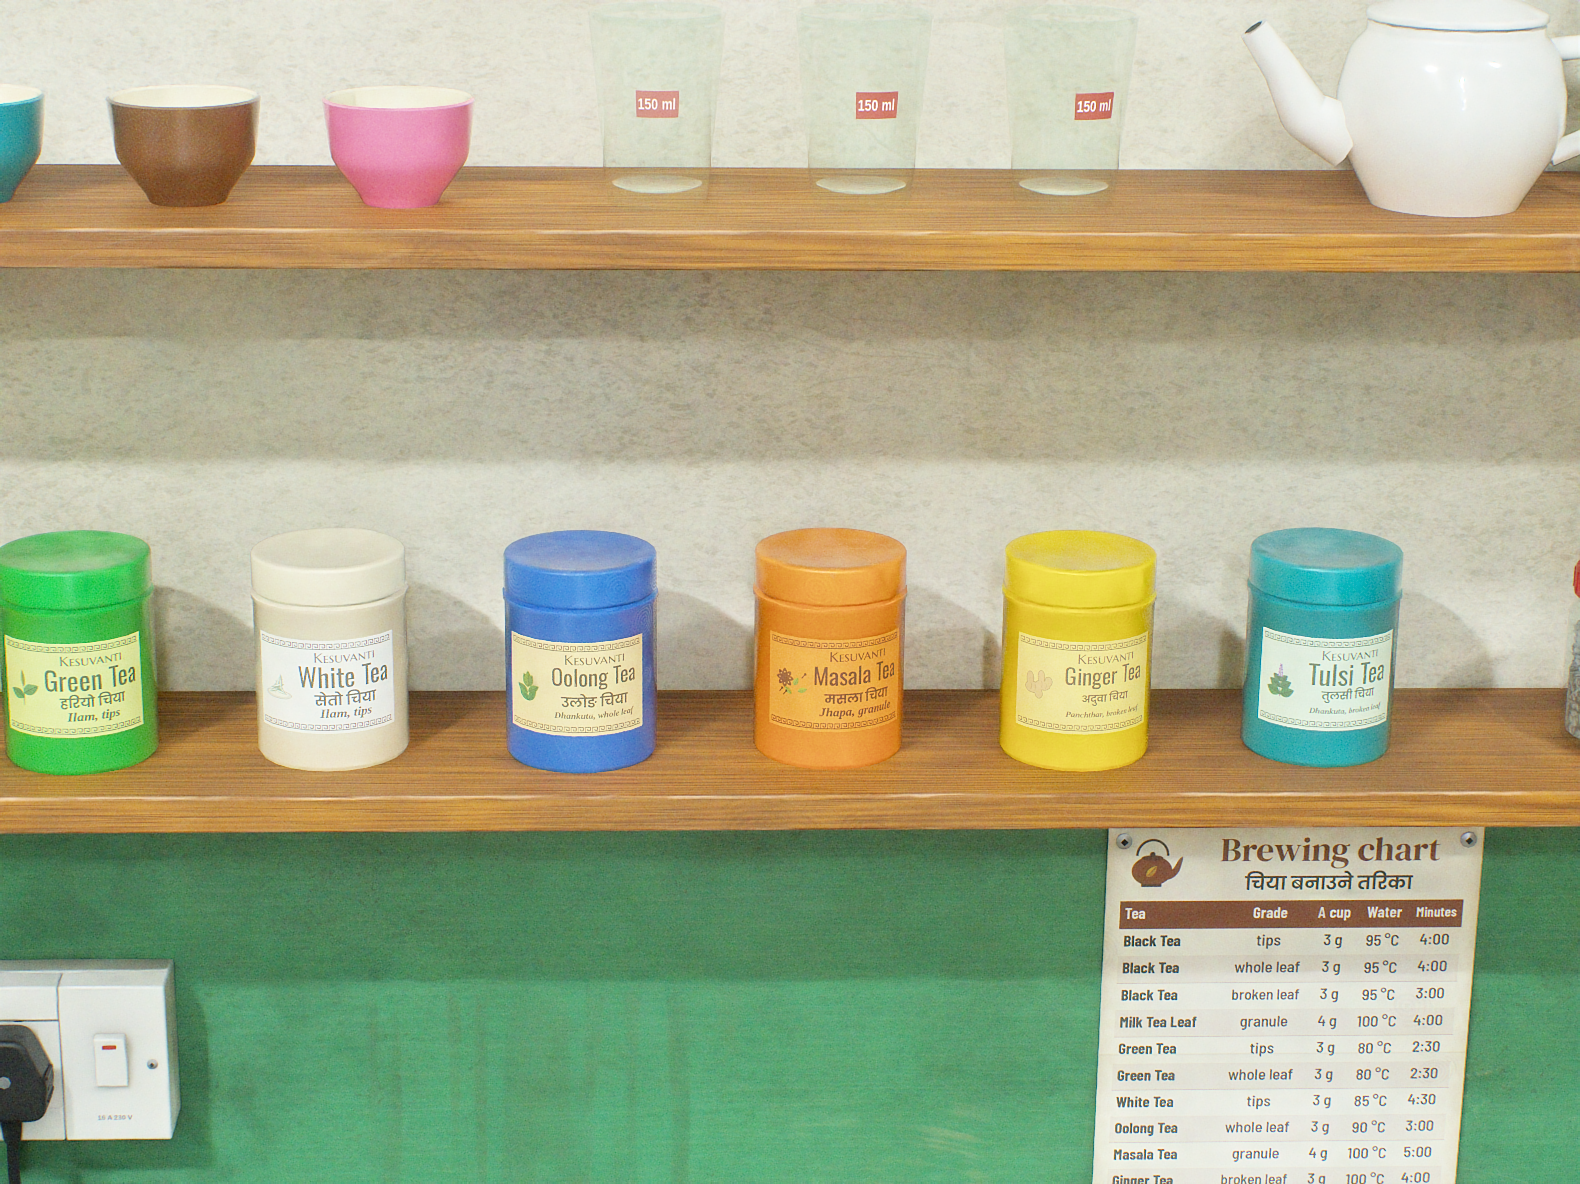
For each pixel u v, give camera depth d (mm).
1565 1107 1715
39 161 1529
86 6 1508
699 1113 1694
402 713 1518
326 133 1531
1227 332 1579
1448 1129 1710
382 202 1426
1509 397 1596
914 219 1417
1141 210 1445
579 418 1578
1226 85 1543
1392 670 1528
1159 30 1533
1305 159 1555
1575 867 1674
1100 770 1514
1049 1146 1709
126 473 1576
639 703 1505
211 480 1579
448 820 1475
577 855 1647
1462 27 1408
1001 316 1572
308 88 1524
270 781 1487
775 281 1562
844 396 1581
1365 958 1678
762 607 1507
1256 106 1546
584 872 1650
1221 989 1680
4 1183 1689
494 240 1385
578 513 1593
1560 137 1441
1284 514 1609
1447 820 1497
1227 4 1531
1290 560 1507
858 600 1487
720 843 1649
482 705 1591
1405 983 1684
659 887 1655
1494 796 1494
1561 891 1677
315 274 1551
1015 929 1670
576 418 1578
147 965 1644
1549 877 1675
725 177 1511
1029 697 1510
